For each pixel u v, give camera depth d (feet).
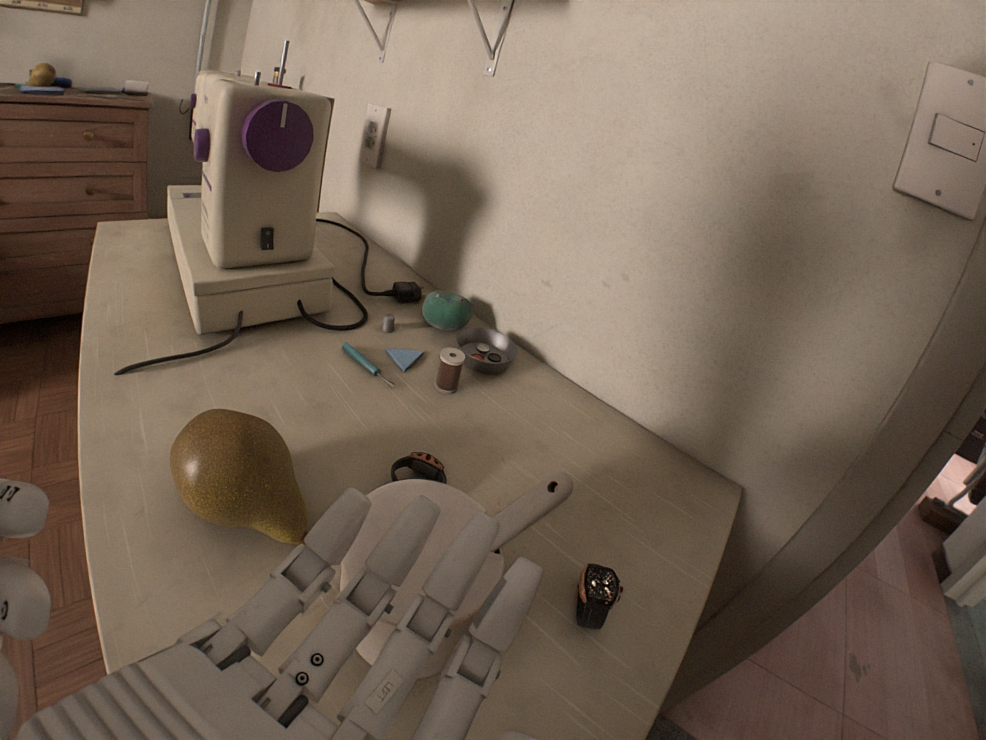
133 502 0.581
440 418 1.213
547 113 1.607
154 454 0.709
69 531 1.631
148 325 1.095
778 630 1.063
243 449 0.634
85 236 3.077
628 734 0.451
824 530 0.974
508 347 1.665
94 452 0.625
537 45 1.607
